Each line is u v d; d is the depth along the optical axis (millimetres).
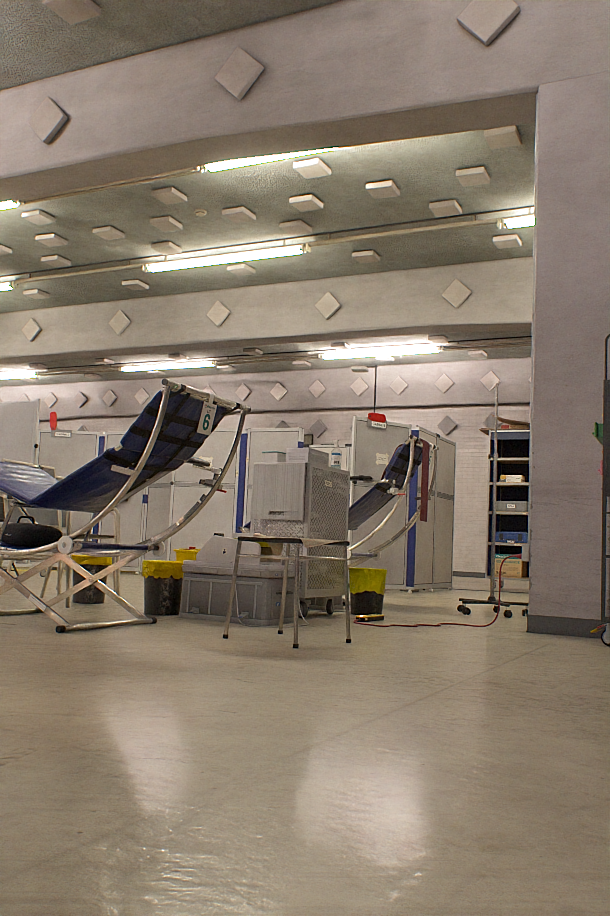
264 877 1099
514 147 7885
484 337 14817
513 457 11756
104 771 1563
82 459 10857
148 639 3670
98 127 6753
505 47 5330
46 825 1257
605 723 2246
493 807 1451
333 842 1242
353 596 5601
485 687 2767
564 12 5188
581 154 5047
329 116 5843
